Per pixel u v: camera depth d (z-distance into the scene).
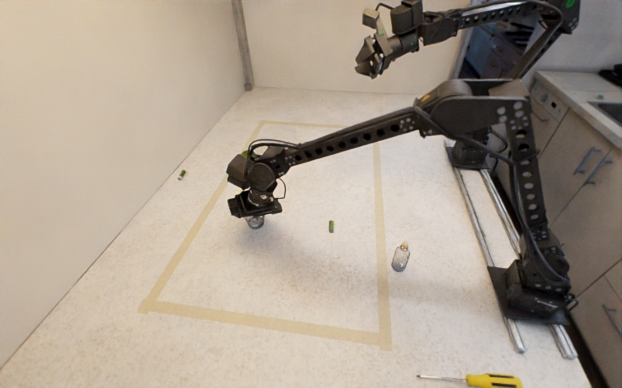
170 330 0.659
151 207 0.967
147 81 0.938
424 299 0.715
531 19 3.072
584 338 1.391
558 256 0.554
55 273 0.697
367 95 1.671
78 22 0.697
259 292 0.730
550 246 0.552
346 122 1.420
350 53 1.577
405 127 0.499
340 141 0.591
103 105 0.785
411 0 0.698
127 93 0.862
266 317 0.681
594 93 1.648
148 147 0.970
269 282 0.752
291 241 0.855
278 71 1.699
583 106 1.518
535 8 0.800
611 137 1.322
